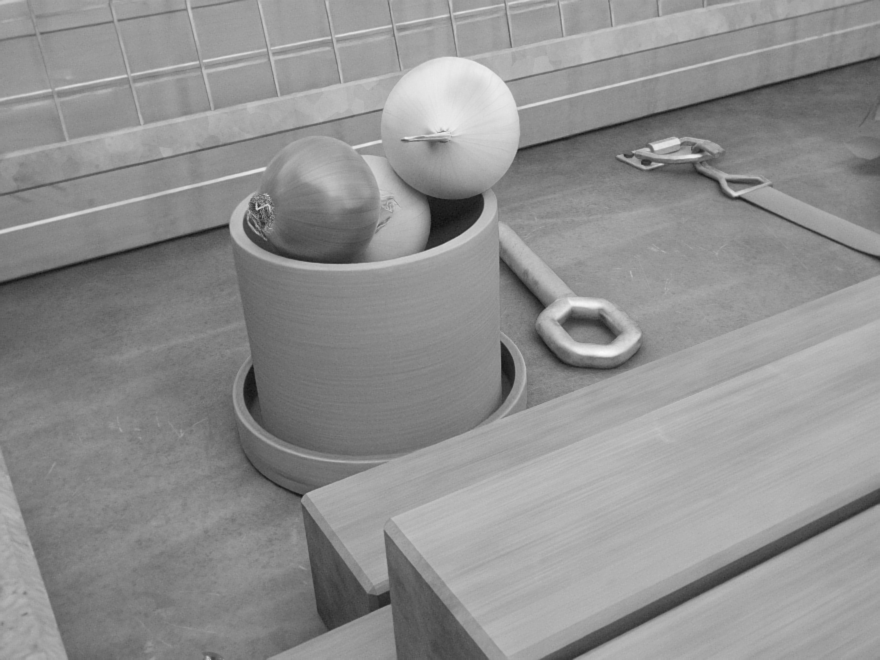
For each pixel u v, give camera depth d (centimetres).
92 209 84.8
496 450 48.9
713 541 31.9
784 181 94.3
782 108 111.7
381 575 42.0
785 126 106.8
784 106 112.2
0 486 30.8
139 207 86.6
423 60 94.5
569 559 31.5
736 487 34.1
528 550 32.0
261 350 57.4
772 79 117.4
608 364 67.8
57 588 53.1
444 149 54.4
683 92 111.5
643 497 33.9
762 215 88.2
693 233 85.8
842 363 40.2
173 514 57.8
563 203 92.6
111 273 84.9
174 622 50.7
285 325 54.5
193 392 68.6
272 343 56.0
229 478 60.4
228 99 86.9
